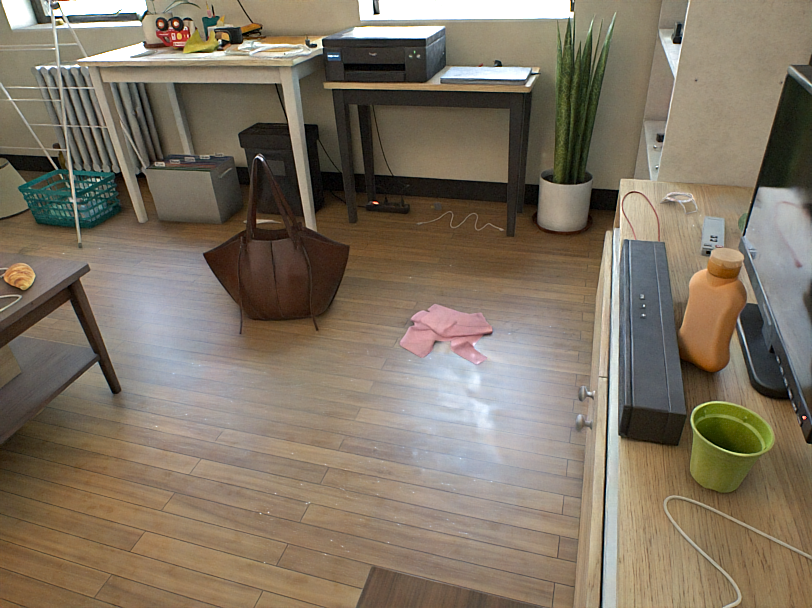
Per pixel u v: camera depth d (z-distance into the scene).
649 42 2.269
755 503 0.718
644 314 0.962
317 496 1.387
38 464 1.512
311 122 2.868
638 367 0.852
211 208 2.707
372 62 2.242
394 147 2.813
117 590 1.203
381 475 1.432
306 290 1.956
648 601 0.621
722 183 1.619
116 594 1.196
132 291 2.253
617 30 2.279
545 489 1.373
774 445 0.795
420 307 2.060
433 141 2.741
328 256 1.954
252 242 1.894
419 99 2.294
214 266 1.984
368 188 2.846
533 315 1.985
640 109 2.408
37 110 3.315
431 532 1.290
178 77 2.339
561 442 1.495
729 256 0.855
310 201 2.478
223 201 2.734
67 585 1.217
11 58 3.174
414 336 1.902
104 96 2.476
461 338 1.889
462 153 2.732
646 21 2.234
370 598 0.388
